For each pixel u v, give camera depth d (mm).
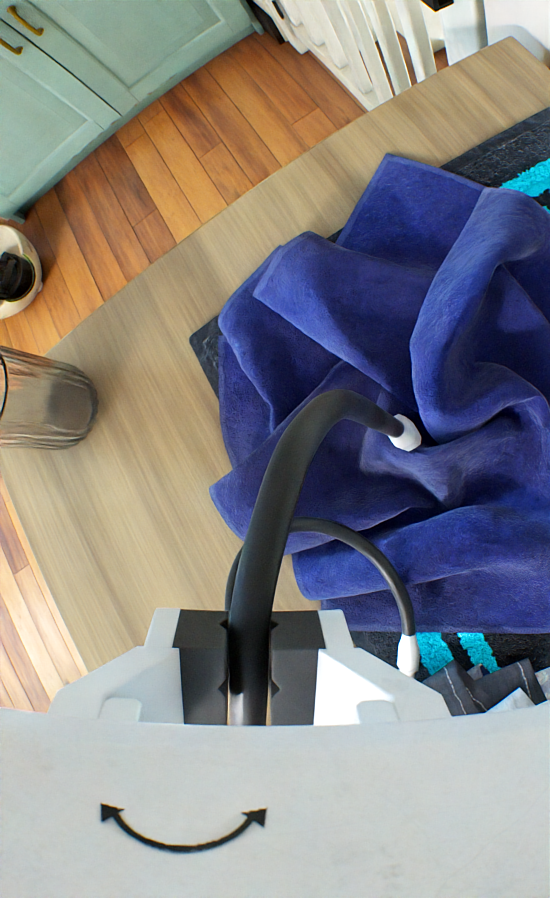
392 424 212
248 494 333
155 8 1086
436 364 286
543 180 312
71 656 1462
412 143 344
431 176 333
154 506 397
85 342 423
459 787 54
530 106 317
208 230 391
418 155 343
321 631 105
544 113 310
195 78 1400
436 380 287
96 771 55
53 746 58
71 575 421
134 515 403
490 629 314
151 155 1432
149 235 1419
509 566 292
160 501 396
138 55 1209
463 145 333
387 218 342
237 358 372
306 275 326
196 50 1279
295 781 56
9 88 1093
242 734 64
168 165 1411
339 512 326
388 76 1420
